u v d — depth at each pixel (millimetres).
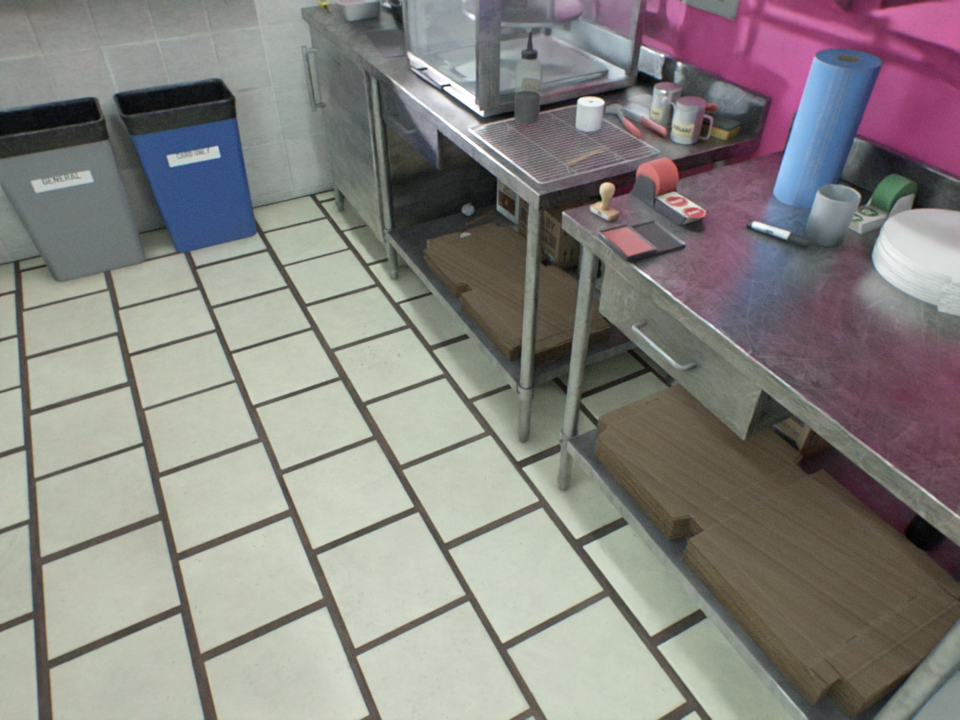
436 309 2779
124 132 2957
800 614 1435
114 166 2742
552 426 2287
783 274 1352
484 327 2249
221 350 2582
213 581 1853
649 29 2103
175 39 2850
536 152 1778
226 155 2916
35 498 2064
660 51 2081
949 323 1233
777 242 1443
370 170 2701
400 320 2723
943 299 1257
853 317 1247
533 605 1799
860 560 1533
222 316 2742
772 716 1594
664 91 1833
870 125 1586
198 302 2813
